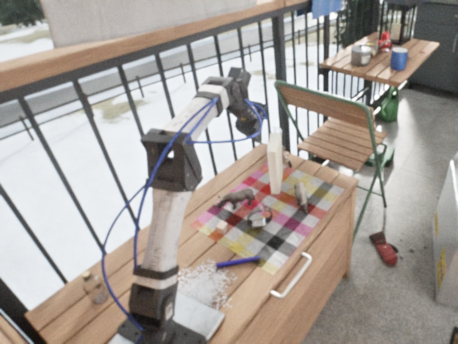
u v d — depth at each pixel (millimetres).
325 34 1675
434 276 1470
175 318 740
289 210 1061
